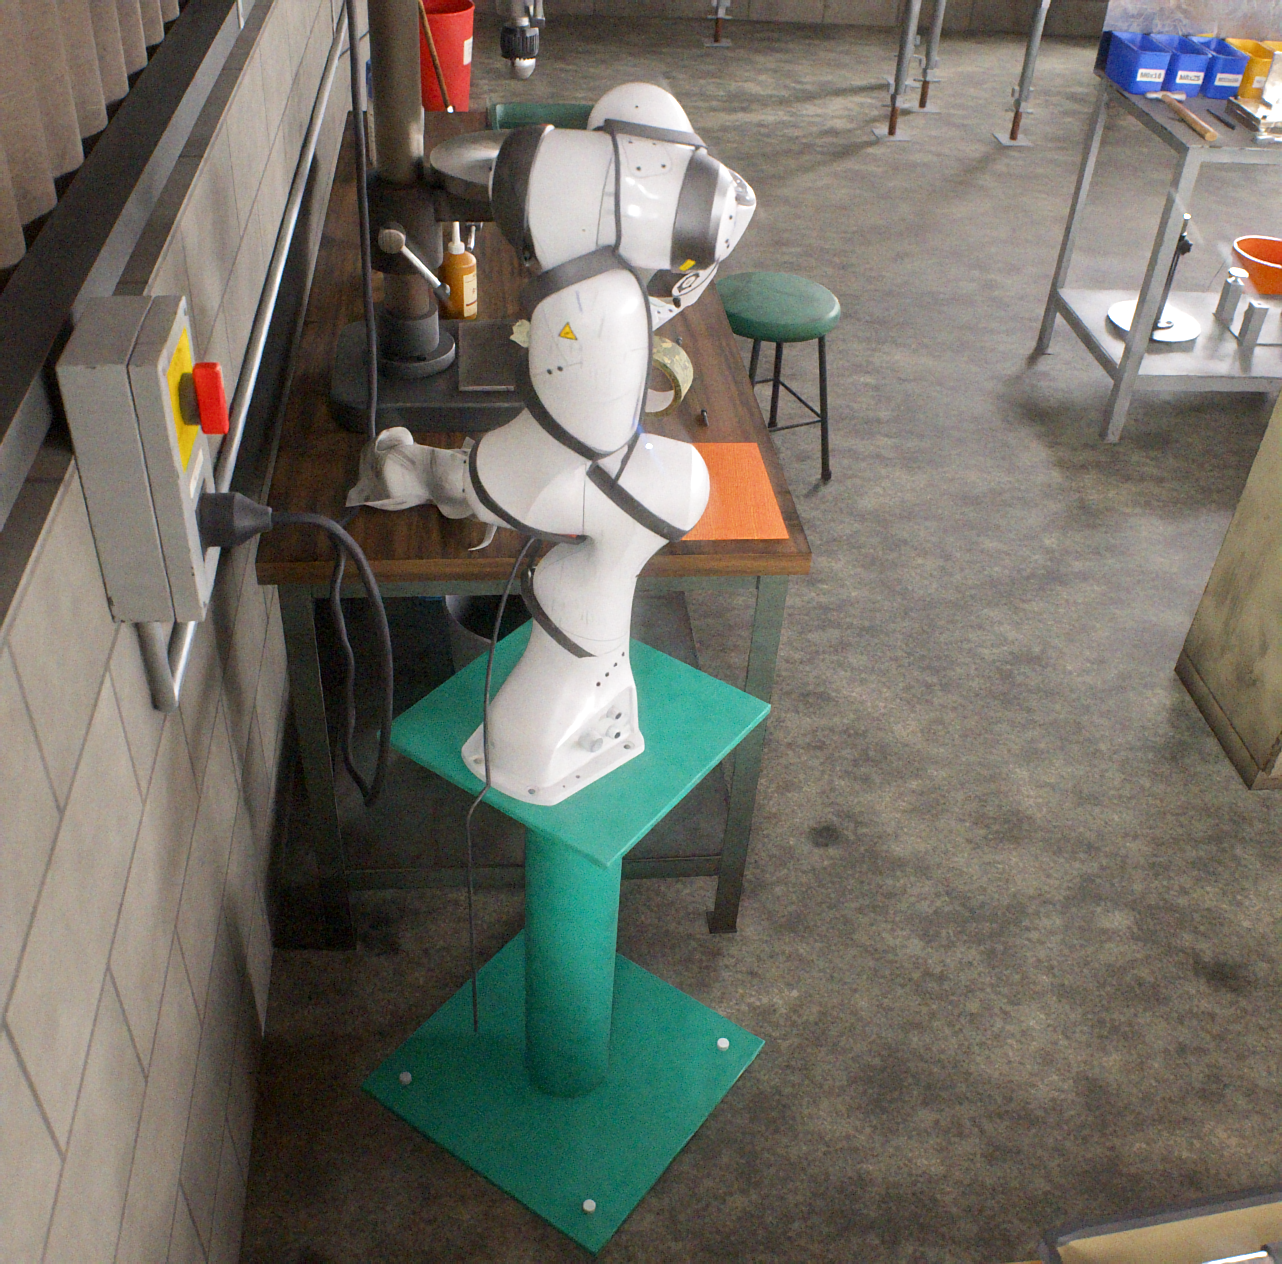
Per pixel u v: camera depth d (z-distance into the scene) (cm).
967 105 621.8
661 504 138.8
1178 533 341.9
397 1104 202.4
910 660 295.1
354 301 234.1
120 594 129.1
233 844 192.1
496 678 169.2
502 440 137.3
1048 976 229.7
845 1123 205.6
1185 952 235.2
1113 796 265.2
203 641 175.1
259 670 219.5
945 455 365.2
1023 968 230.8
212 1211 167.4
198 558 130.2
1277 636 257.3
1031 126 603.1
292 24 272.0
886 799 261.2
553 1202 191.5
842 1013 221.6
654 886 240.8
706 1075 209.6
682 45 672.5
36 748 107.2
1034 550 331.7
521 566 177.8
